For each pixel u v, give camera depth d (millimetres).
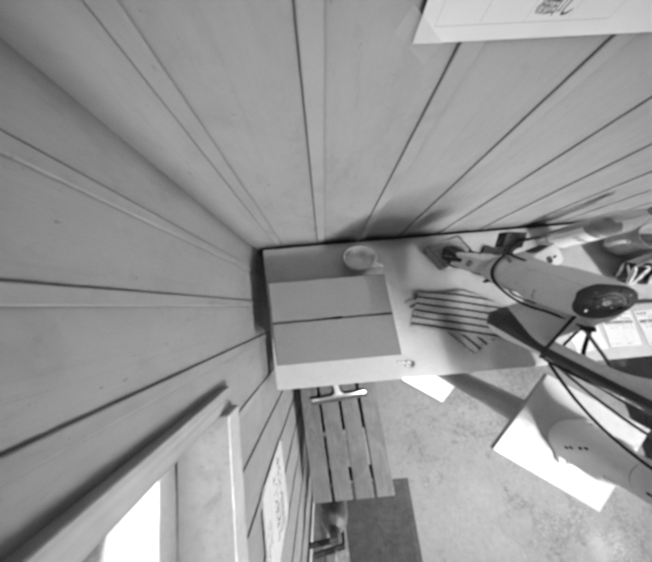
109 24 145
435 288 646
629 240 609
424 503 1150
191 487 306
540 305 346
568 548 1108
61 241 166
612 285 252
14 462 124
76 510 145
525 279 328
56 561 128
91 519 148
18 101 153
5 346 129
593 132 295
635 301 254
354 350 478
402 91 213
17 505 125
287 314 495
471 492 1160
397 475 1177
